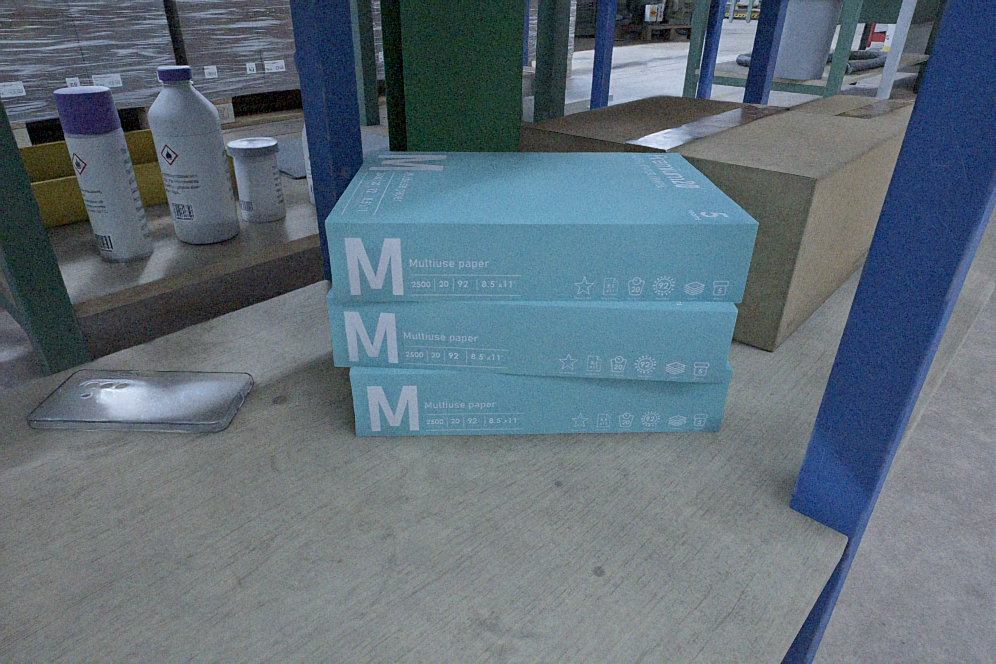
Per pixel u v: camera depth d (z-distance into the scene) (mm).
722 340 466
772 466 491
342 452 503
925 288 346
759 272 620
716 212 461
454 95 1079
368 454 501
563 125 755
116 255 833
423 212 457
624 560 410
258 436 520
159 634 362
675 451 506
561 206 471
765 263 612
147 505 451
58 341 728
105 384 585
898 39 2532
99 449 504
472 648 355
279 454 500
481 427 519
